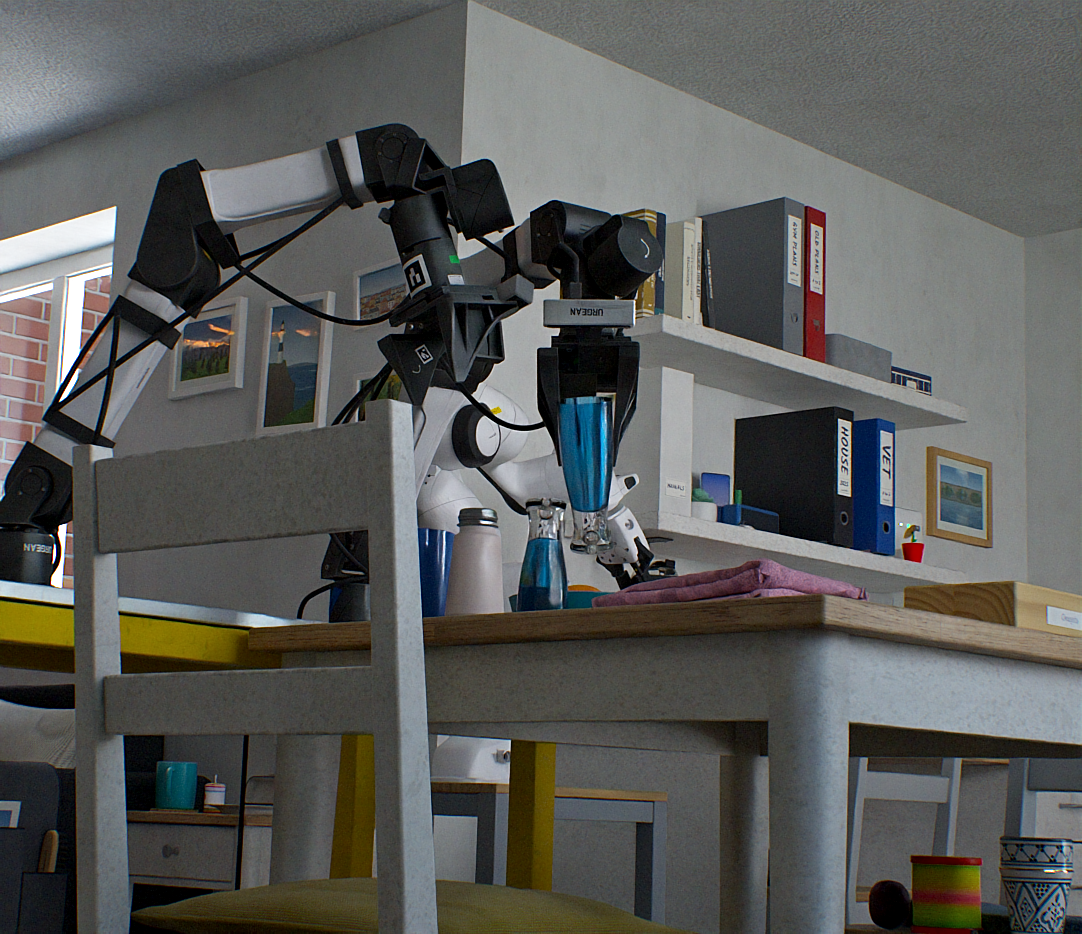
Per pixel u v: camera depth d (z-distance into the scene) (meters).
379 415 1.512
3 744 4.593
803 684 1.615
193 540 1.653
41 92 5.089
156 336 2.068
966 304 5.775
